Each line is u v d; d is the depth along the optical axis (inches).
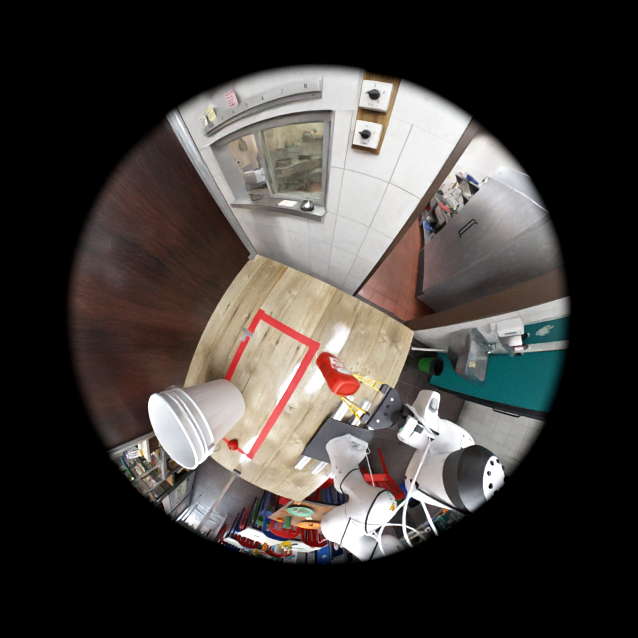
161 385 11.16
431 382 44.66
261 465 13.70
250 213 29.31
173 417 7.84
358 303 23.48
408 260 66.88
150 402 5.12
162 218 5.35
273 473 13.14
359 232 22.52
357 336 21.88
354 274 37.87
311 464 14.56
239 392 18.36
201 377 18.65
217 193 9.48
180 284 12.56
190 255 12.15
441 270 39.47
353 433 15.52
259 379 19.53
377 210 15.78
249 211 28.47
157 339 10.41
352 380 9.27
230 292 23.74
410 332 22.14
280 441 16.16
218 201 10.46
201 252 13.79
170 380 13.56
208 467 26.56
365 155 7.83
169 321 12.35
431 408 5.20
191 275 13.96
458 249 29.10
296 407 18.41
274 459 14.59
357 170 10.56
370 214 17.25
